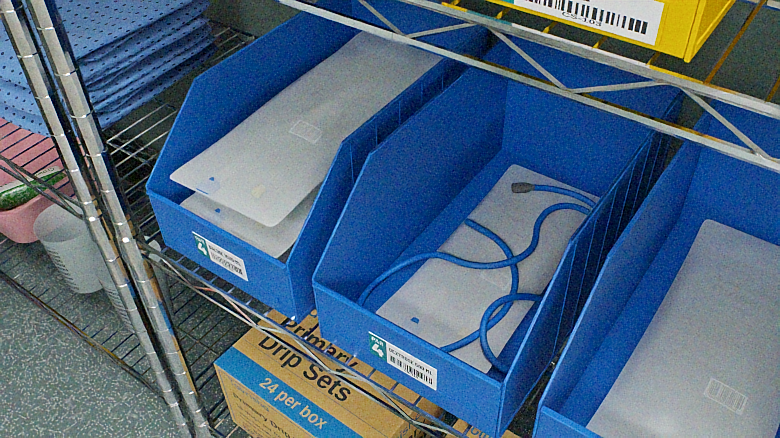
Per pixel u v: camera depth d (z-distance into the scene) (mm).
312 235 724
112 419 1356
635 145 837
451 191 884
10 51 1003
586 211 829
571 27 875
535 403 1353
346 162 723
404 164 755
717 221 830
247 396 1044
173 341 1012
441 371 651
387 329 664
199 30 1143
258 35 1242
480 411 651
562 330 710
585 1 356
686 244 830
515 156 955
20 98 1002
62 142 817
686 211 847
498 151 961
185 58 1107
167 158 808
